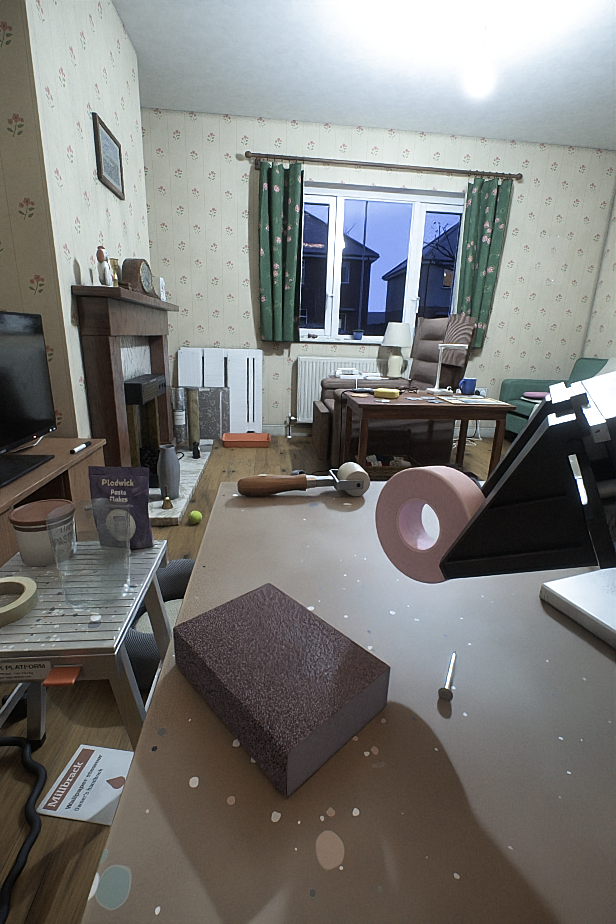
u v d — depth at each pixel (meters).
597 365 3.573
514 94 2.850
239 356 3.731
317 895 0.144
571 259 3.822
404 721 0.211
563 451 0.185
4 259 1.583
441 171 3.414
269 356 3.797
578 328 4.012
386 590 0.322
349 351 3.856
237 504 0.474
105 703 1.071
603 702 0.226
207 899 0.142
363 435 2.101
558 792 0.180
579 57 2.452
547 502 0.195
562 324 3.985
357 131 3.366
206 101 3.074
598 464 0.192
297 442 3.766
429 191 3.573
